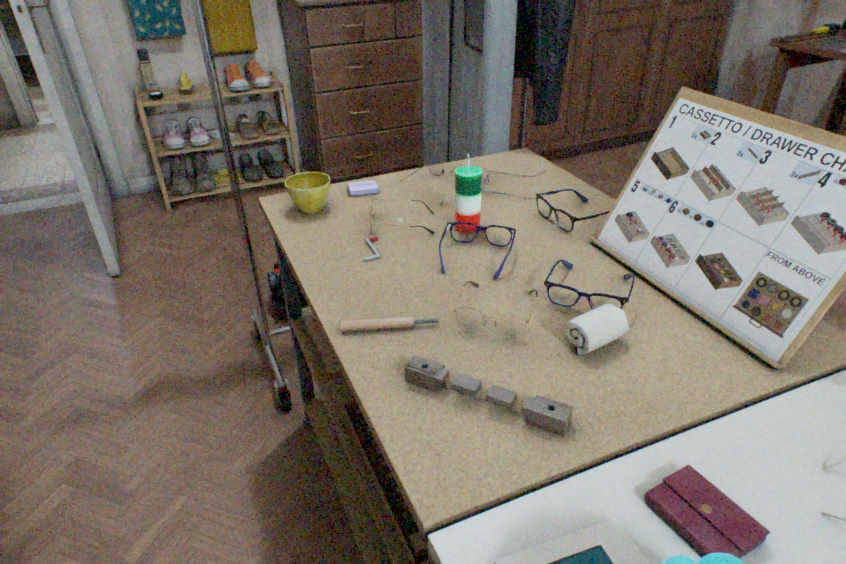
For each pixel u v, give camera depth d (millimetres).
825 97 3243
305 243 1267
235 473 1709
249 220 3036
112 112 3105
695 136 1096
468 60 1744
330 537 1533
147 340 2231
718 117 1066
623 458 773
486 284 1120
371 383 900
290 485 1670
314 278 1150
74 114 2736
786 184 948
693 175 1083
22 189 3407
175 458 1761
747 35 3566
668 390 875
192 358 2138
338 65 2952
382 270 1169
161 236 2911
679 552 665
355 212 1385
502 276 1142
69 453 1789
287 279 1561
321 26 2835
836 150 900
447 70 1904
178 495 1653
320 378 1420
